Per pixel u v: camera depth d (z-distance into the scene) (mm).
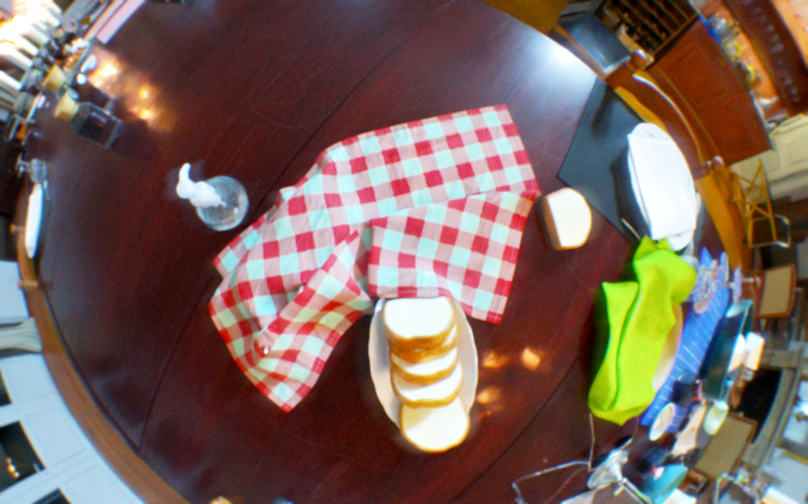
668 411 320
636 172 353
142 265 367
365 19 407
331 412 348
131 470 966
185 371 351
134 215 375
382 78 393
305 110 388
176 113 392
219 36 409
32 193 386
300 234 332
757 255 1024
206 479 328
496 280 364
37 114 442
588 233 349
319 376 353
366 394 351
